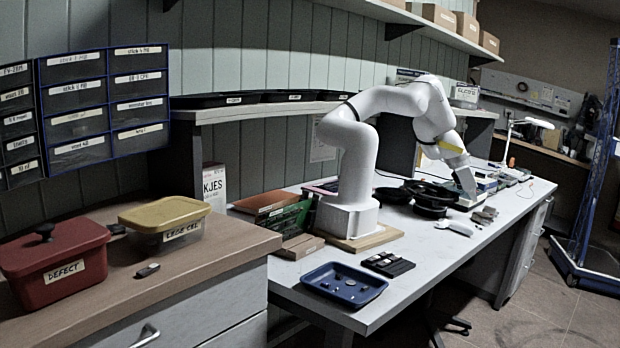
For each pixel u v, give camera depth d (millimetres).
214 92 916
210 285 673
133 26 685
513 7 2464
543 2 2220
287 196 1200
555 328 2096
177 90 876
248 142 1138
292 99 932
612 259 2639
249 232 729
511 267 2012
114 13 631
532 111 3026
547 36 2451
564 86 2665
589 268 2416
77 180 823
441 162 1929
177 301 636
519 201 1491
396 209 1223
